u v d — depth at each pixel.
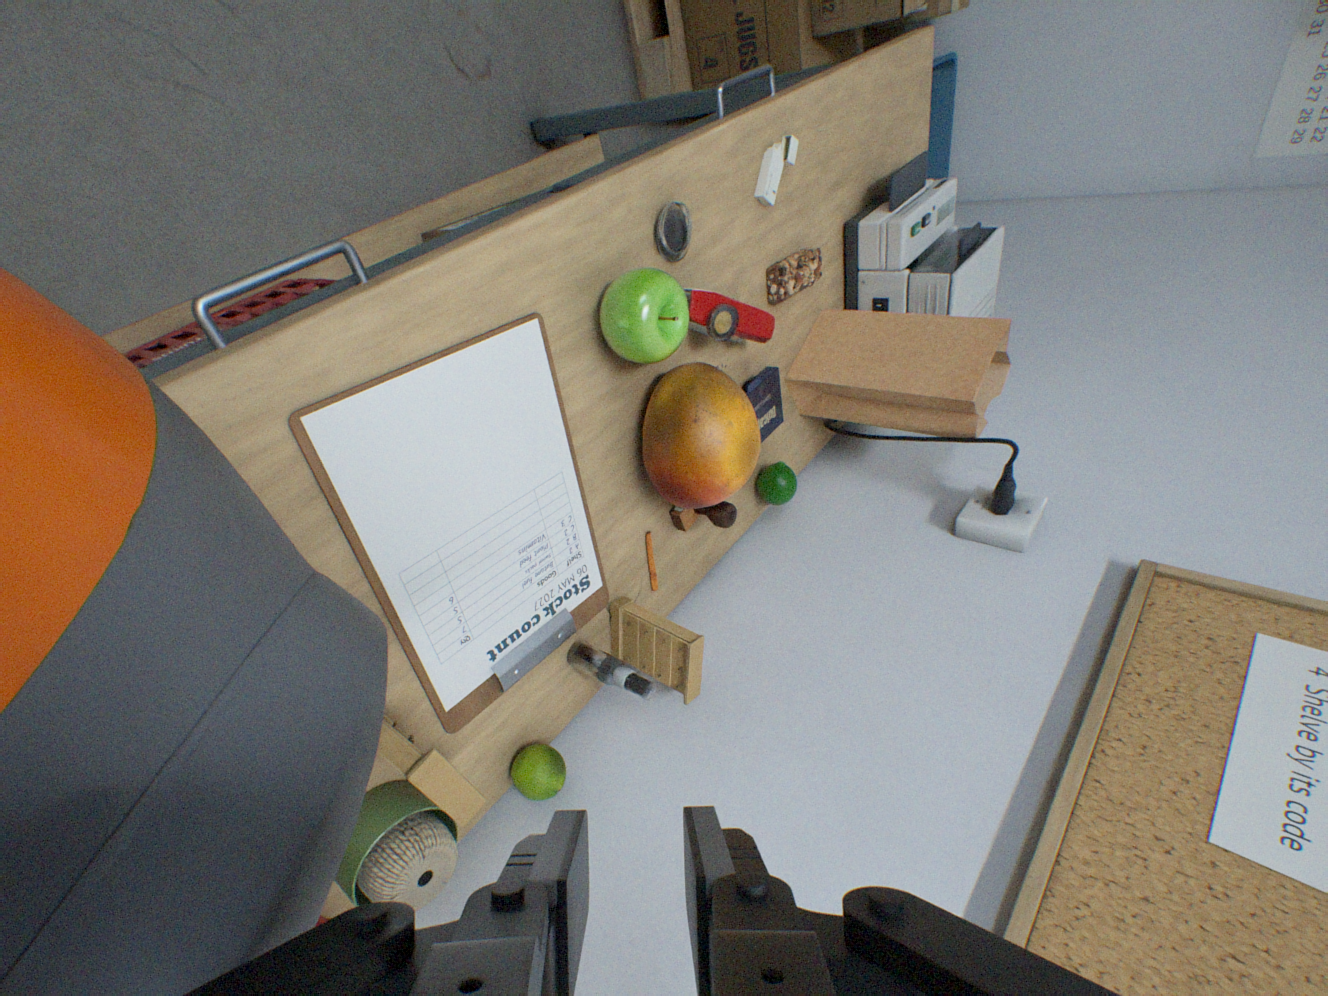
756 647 0.772
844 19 1.323
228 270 1.070
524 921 0.088
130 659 0.085
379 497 0.470
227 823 0.090
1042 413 1.003
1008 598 0.745
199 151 0.999
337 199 1.165
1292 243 1.243
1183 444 0.879
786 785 0.631
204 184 1.015
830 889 0.551
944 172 1.803
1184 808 0.524
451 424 0.498
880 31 1.581
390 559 0.491
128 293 0.982
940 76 1.682
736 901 0.092
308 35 1.064
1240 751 0.547
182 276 1.026
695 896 0.105
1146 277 1.268
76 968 0.080
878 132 0.886
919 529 0.865
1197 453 0.859
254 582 0.107
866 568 0.832
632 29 1.533
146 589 0.088
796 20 1.335
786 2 1.326
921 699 0.671
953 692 0.669
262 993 0.074
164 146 0.966
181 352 0.478
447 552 0.529
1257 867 0.483
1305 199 1.378
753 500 0.909
